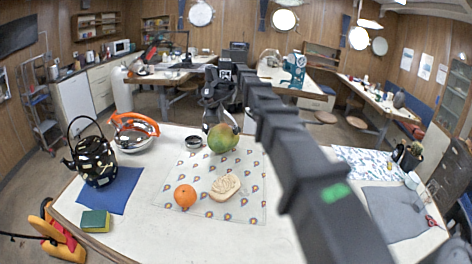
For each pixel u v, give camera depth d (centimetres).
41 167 131.5
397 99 158.3
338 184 12.0
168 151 77.5
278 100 26.7
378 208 52.6
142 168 66.4
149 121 72.1
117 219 45.2
